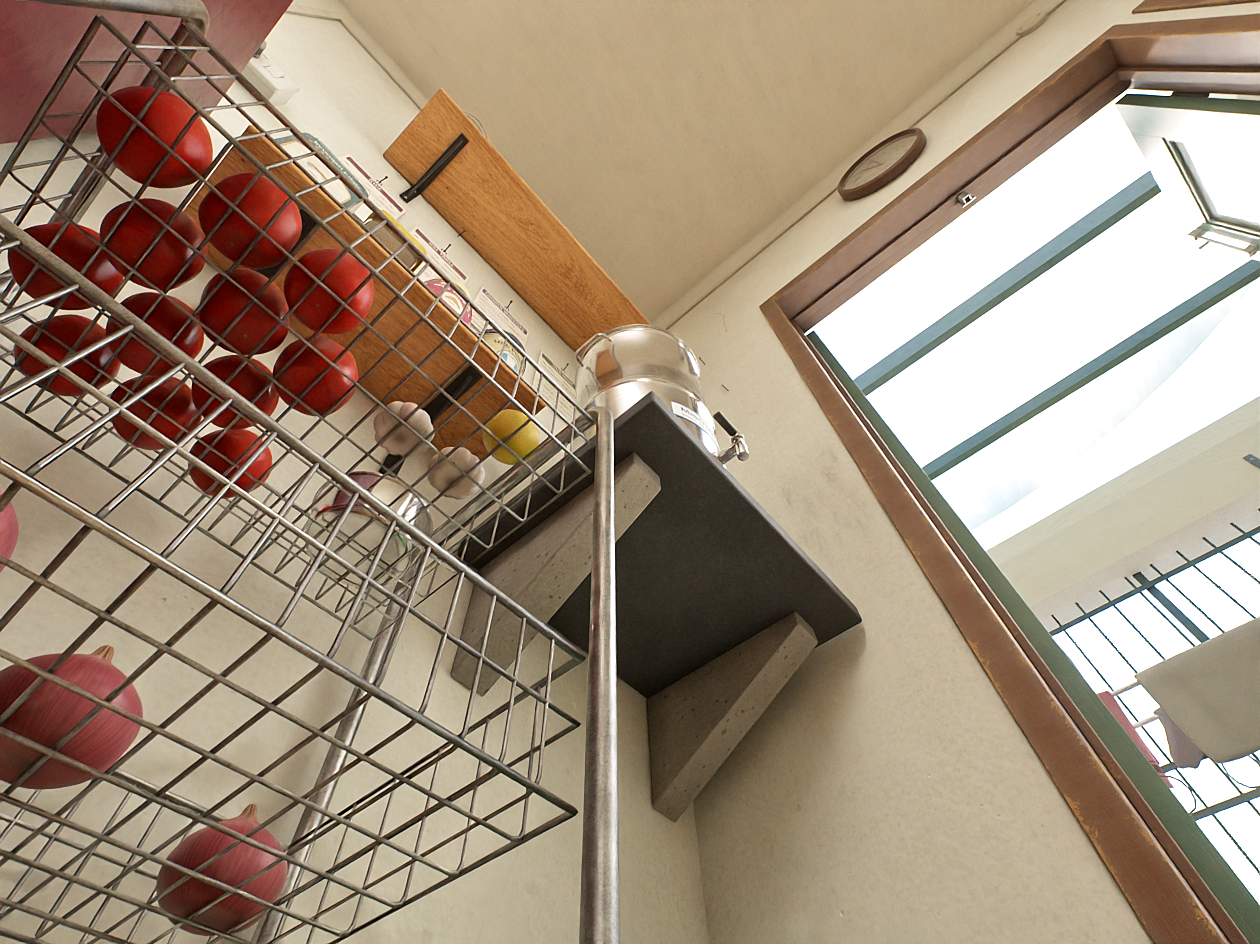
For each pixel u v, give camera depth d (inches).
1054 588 117.23
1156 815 27.02
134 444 19.88
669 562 33.42
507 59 81.60
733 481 31.34
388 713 24.31
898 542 38.76
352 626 23.77
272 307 18.41
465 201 60.47
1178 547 111.60
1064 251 100.73
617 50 81.42
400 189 57.05
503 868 24.25
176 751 18.15
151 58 26.87
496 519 23.43
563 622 35.43
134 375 24.33
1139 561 113.02
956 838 26.60
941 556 35.64
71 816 14.67
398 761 23.44
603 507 18.80
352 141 54.90
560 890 25.71
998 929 23.78
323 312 17.87
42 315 22.82
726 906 31.29
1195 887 23.00
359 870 20.13
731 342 74.42
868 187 74.45
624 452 29.93
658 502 31.44
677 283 96.92
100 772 10.21
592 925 9.69
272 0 31.26
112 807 16.32
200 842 13.17
